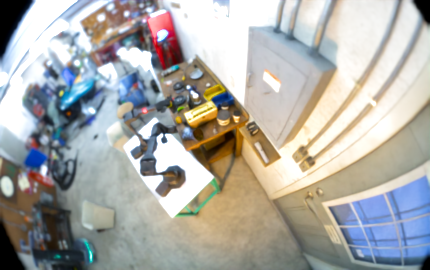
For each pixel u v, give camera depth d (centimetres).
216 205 180.2
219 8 74.7
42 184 141.2
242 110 130.0
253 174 197.0
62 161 216.1
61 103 197.0
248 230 162.1
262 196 181.9
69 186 188.4
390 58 15.7
